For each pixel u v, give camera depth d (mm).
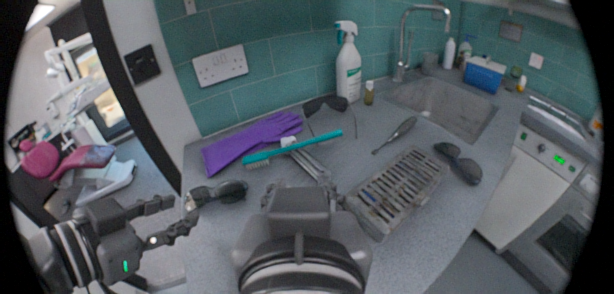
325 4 504
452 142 392
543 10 364
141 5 278
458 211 249
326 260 71
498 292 535
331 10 524
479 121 607
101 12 220
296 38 526
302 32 524
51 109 1454
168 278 896
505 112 473
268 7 438
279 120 531
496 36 727
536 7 395
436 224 243
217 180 388
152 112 425
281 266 67
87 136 1534
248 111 576
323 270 65
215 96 499
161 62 379
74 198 1500
